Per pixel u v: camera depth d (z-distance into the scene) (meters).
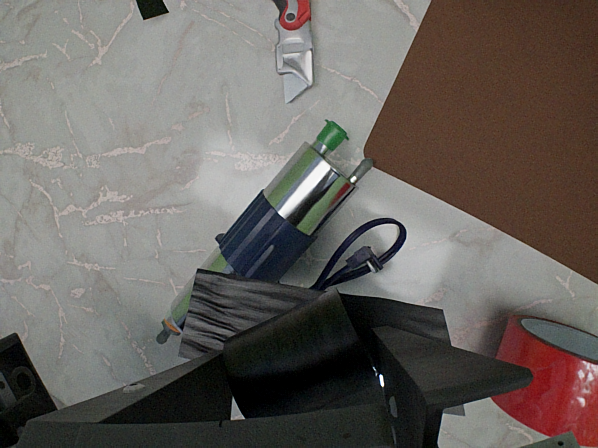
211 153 0.321
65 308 0.353
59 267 0.350
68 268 0.348
